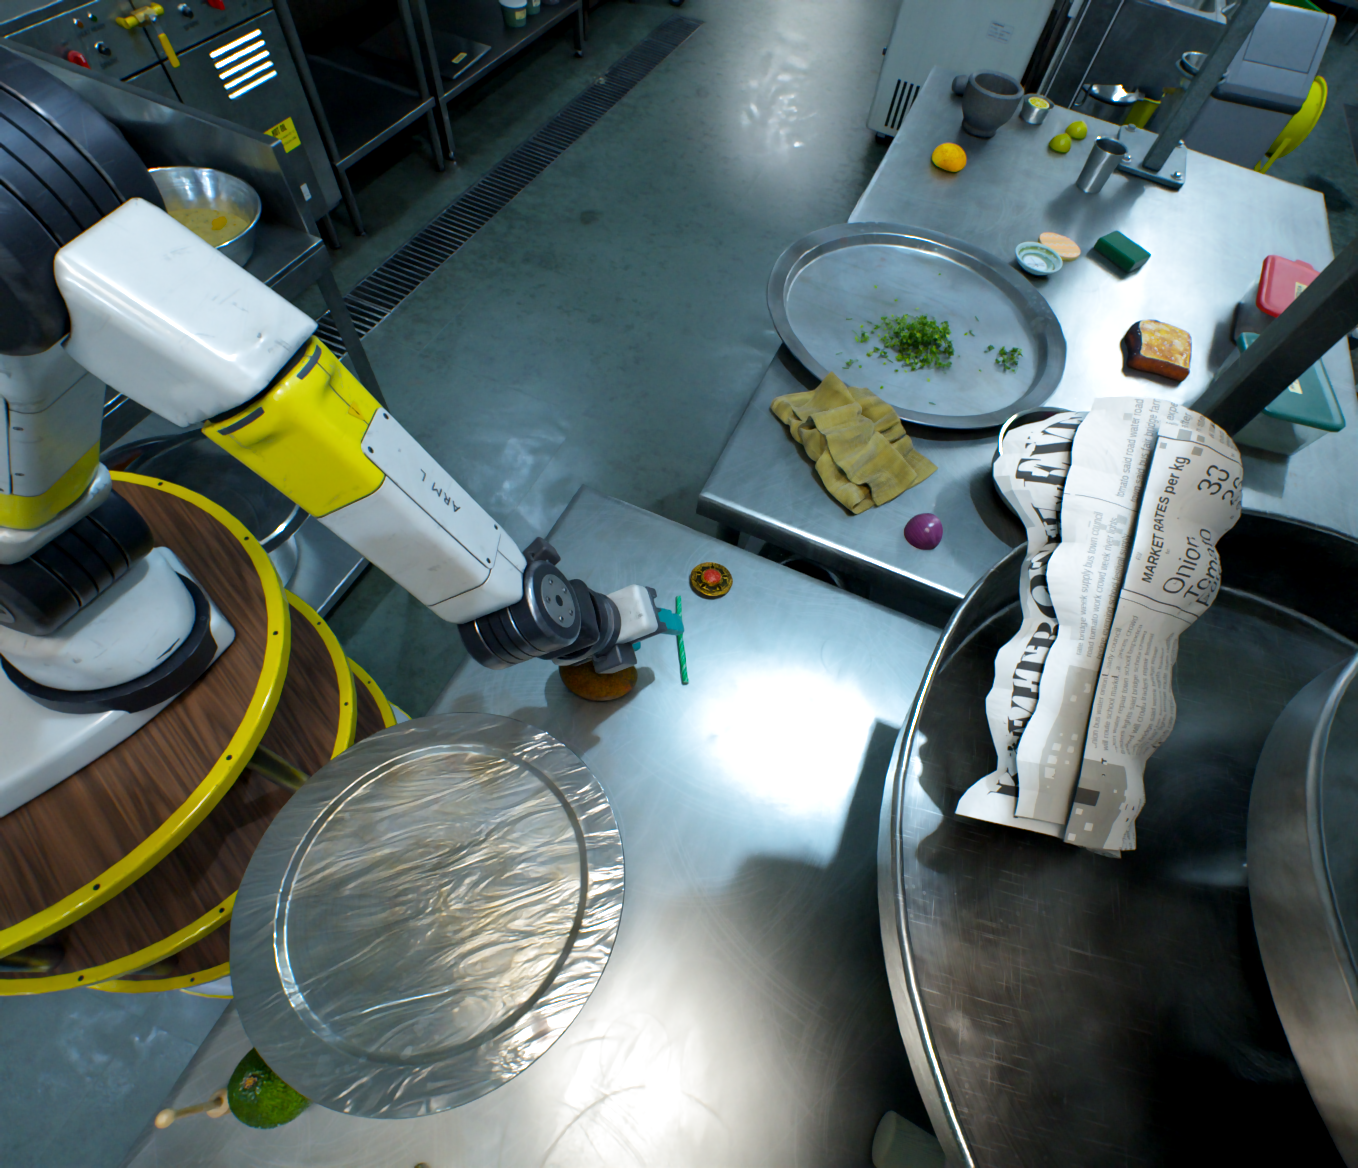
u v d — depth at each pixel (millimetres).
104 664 631
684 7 3801
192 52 1717
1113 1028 368
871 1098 657
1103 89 2949
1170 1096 356
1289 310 415
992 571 420
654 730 812
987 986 371
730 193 2936
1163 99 2768
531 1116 617
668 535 956
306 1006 513
